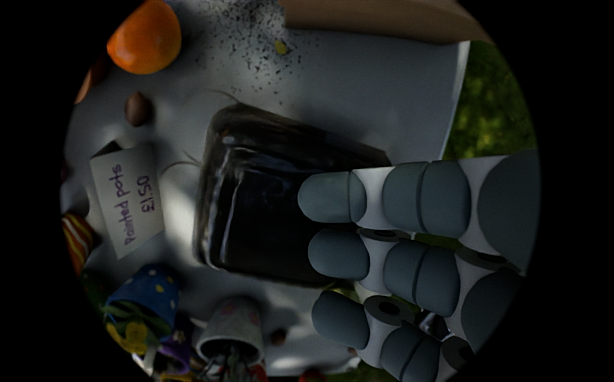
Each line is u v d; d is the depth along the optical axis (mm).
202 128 249
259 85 235
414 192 67
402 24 173
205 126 249
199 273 345
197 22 202
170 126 245
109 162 202
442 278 70
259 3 200
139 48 153
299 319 414
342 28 203
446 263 72
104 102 224
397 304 100
